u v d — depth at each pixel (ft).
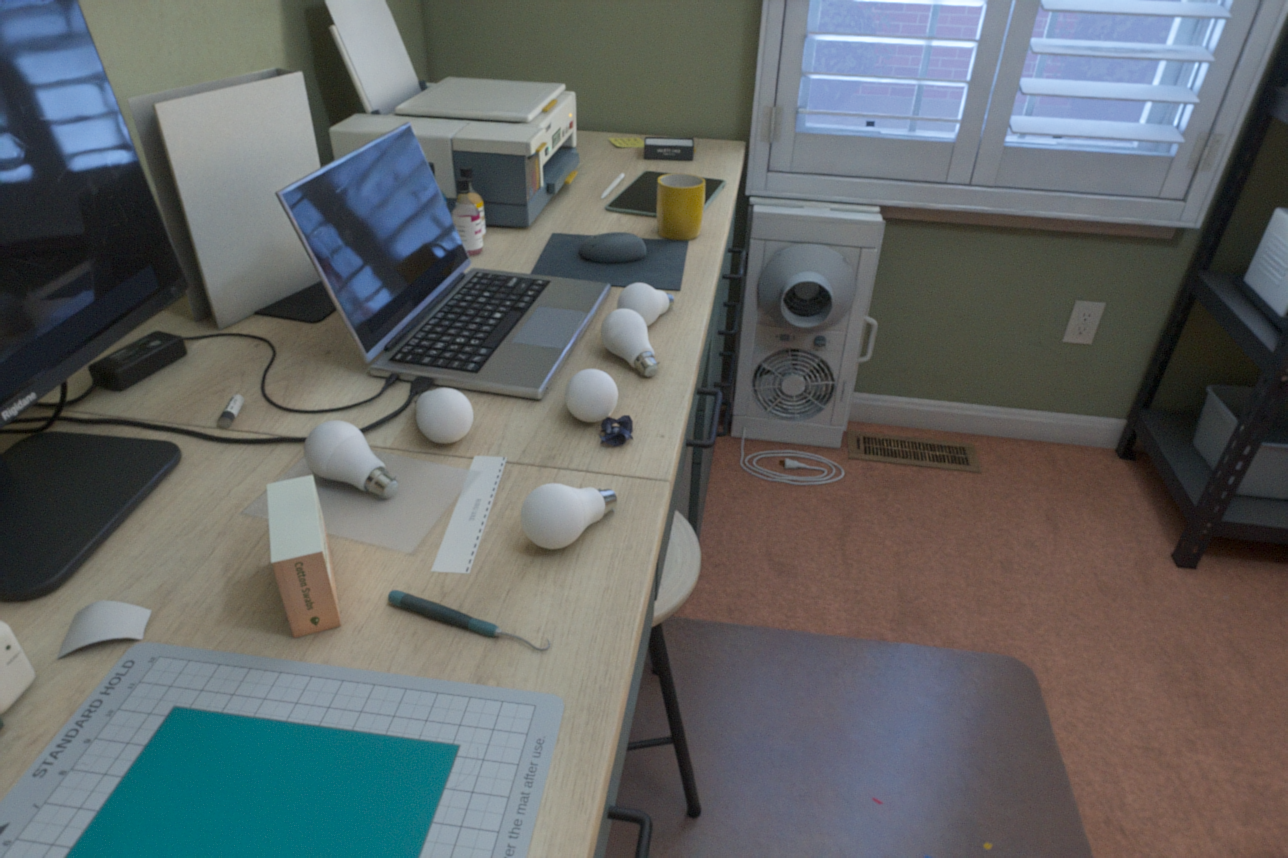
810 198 6.452
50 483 2.712
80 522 2.558
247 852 1.768
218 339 3.634
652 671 5.214
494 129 4.683
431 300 3.828
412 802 1.870
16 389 2.417
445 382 3.321
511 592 2.417
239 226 3.638
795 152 6.349
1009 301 6.871
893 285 6.955
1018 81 5.835
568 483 2.846
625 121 6.578
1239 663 5.402
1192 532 5.984
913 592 5.870
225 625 2.290
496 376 3.325
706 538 6.294
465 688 2.130
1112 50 5.626
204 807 1.849
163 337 3.447
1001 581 5.980
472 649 2.239
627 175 5.668
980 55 5.786
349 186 3.407
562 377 3.430
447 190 4.719
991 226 6.565
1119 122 6.033
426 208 3.900
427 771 1.934
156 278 2.984
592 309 3.848
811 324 6.404
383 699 2.097
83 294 2.657
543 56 6.411
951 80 5.814
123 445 2.894
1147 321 6.777
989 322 6.996
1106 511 6.665
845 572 6.022
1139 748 4.860
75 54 2.619
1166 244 6.427
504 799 1.881
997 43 5.729
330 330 3.726
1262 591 5.954
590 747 1.999
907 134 6.540
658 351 3.631
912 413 7.531
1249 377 6.894
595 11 6.179
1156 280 6.587
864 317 6.612
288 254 3.910
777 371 6.994
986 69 5.827
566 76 6.464
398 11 5.997
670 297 3.933
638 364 3.428
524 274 4.151
